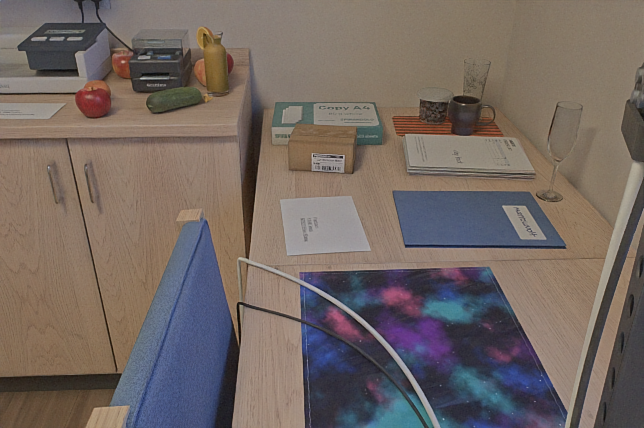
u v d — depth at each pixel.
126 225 1.460
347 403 0.788
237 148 1.374
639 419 0.380
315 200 1.297
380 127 1.561
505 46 1.804
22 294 1.546
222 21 1.724
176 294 0.713
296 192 1.336
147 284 1.551
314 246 1.130
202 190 1.423
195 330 0.731
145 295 1.568
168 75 1.499
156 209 1.442
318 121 1.595
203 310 0.779
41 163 1.367
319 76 1.820
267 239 1.156
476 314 0.956
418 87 1.853
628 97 1.175
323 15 1.730
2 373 1.676
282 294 1.000
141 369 0.598
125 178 1.397
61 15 1.693
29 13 1.685
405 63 1.813
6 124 1.309
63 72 1.511
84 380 1.769
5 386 1.764
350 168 1.416
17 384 1.763
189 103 1.411
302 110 1.673
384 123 1.734
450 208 1.262
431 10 1.739
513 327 0.928
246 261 1.079
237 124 1.331
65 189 1.403
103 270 1.522
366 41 1.774
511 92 1.794
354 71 1.817
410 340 0.899
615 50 1.218
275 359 0.861
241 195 1.436
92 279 1.534
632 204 0.301
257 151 1.932
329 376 0.831
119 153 1.365
